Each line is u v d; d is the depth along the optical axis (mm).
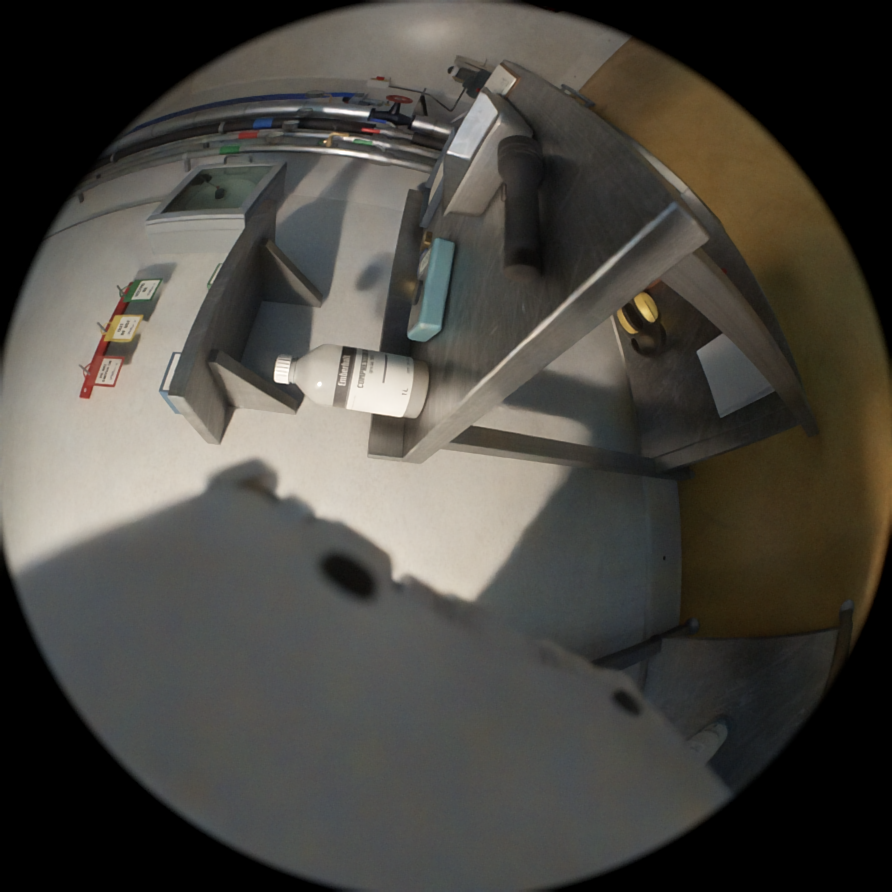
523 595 678
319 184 800
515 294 277
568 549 749
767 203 446
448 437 479
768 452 618
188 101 723
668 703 555
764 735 225
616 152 144
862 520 262
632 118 917
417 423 531
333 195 803
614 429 916
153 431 489
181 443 511
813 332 434
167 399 418
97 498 399
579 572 744
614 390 966
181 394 345
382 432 593
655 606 791
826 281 332
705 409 638
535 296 246
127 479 443
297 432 605
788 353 403
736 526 695
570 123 187
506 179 232
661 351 766
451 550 651
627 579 795
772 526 573
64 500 349
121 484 434
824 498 412
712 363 598
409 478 661
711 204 695
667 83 542
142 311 517
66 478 362
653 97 699
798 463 513
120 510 422
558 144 209
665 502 907
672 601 824
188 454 512
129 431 464
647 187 127
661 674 620
